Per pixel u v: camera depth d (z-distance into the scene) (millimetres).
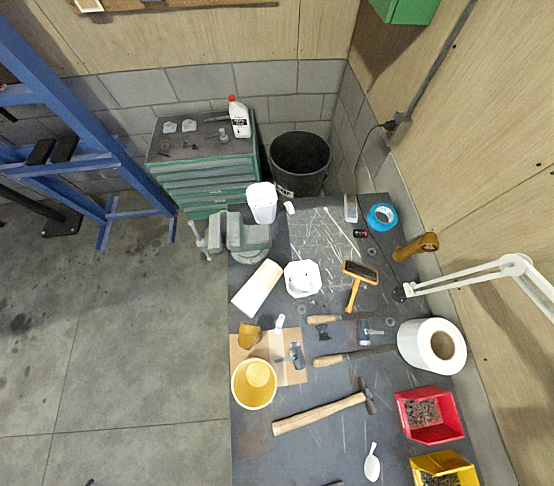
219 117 1227
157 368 1338
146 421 1217
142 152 1529
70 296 1509
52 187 1306
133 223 1772
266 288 613
